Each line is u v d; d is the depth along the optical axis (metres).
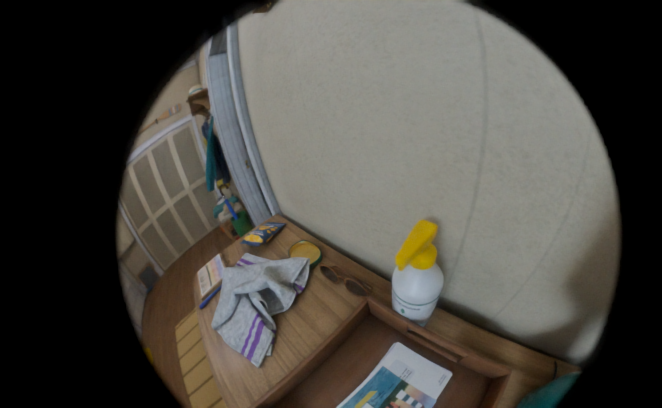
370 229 0.340
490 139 0.124
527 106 0.078
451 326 0.258
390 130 0.192
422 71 0.120
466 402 0.145
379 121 0.193
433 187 0.202
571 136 0.059
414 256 0.145
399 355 0.223
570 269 0.109
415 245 0.146
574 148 0.062
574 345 0.110
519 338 0.213
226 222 1.479
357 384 0.198
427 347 0.230
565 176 0.083
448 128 0.147
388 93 0.160
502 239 0.171
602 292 0.066
